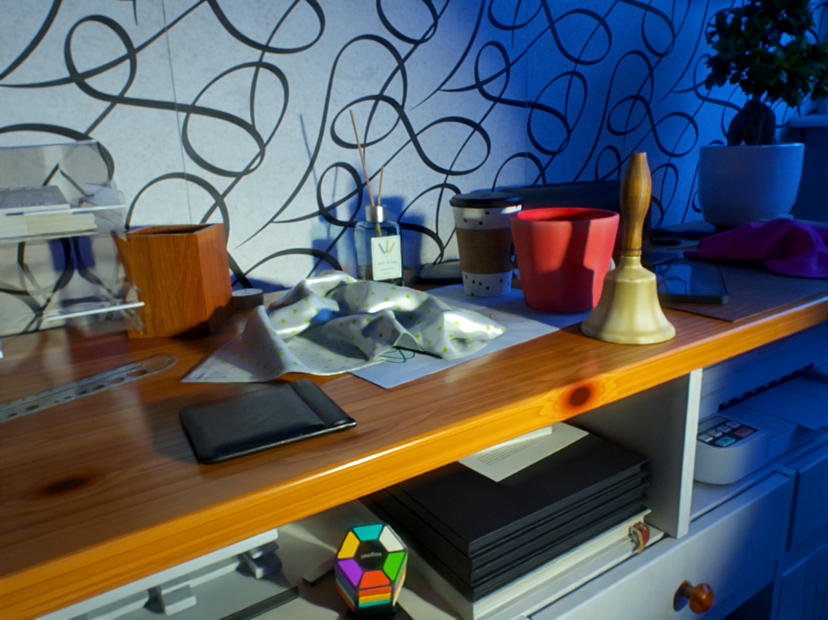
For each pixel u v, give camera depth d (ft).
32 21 2.054
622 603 1.981
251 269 2.630
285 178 2.634
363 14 2.680
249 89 2.480
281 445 1.255
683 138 4.044
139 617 1.809
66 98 2.148
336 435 1.316
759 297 2.213
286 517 1.156
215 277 2.093
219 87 2.417
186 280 1.980
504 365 1.677
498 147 3.226
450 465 2.141
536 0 3.173
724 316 2.009
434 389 1.536
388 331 1.733
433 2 2.854
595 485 1.996
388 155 2.882
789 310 2.079
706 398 2.581
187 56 2.333
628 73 3.645
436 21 2.881
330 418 1.330
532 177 3.394
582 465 2.110
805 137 4.852
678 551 2.110
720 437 2.447
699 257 2.873
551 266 2.046
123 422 1.416
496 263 2.322
